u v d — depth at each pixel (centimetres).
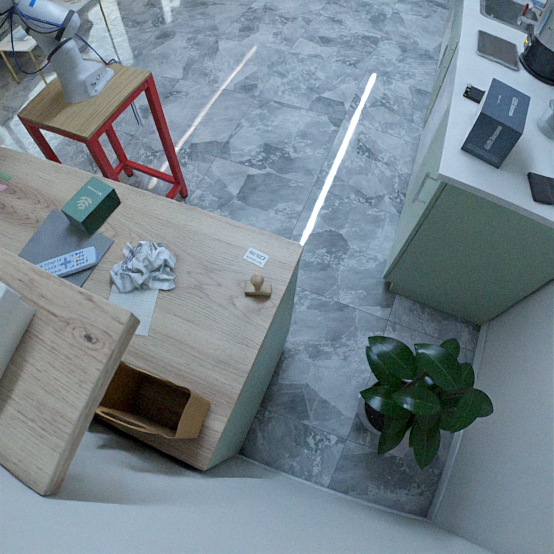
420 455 103.0
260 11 295.8
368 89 249.2
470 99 121.2
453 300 169.1
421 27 289.7
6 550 17.0
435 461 153.5
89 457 50.0
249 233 100.6
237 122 235.1
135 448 74.6
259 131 231.5
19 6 83.1
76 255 95.6
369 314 183.0
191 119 237.1
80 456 48.0
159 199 105.5
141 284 94.6
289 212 206.6
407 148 226.3
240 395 88.4
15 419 30.9
